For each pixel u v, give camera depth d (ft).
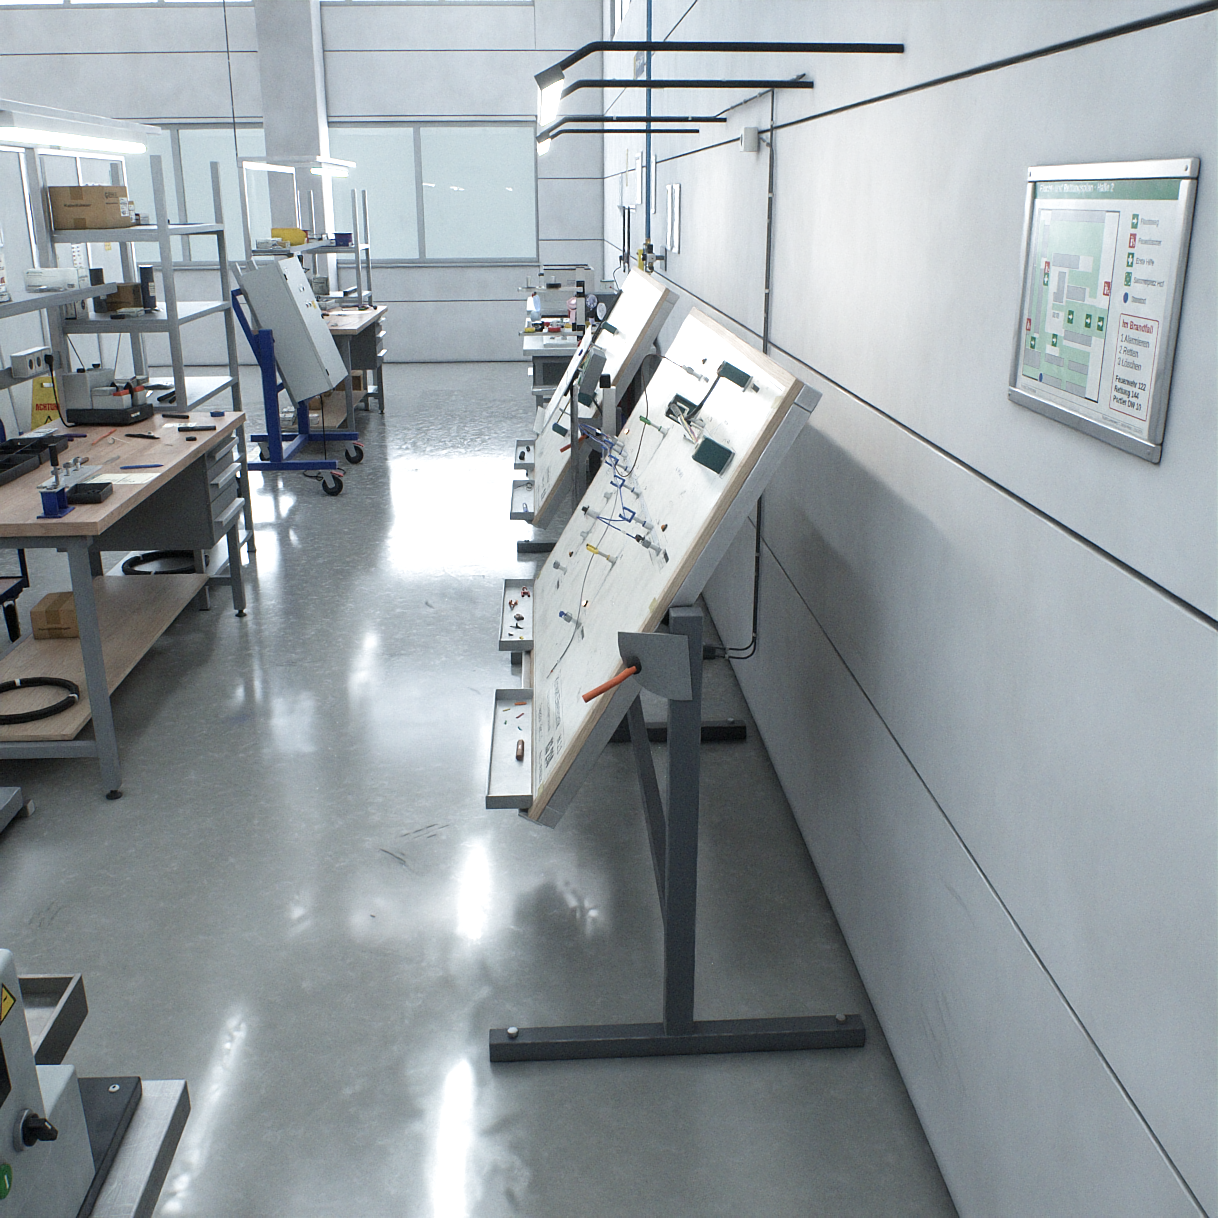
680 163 19.426
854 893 9.258
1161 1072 4.578
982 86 6.221
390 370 41.447
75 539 11.042
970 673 6.625
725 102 14.687
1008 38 5.856
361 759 12.752
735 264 14.233
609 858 10.831
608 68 37.737
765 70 12.090
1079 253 5.108
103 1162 3.532
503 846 11.036
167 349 42.730
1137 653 4.729
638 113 27.116
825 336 9.828
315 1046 8.415
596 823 11.438
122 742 13.152
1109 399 4.873
